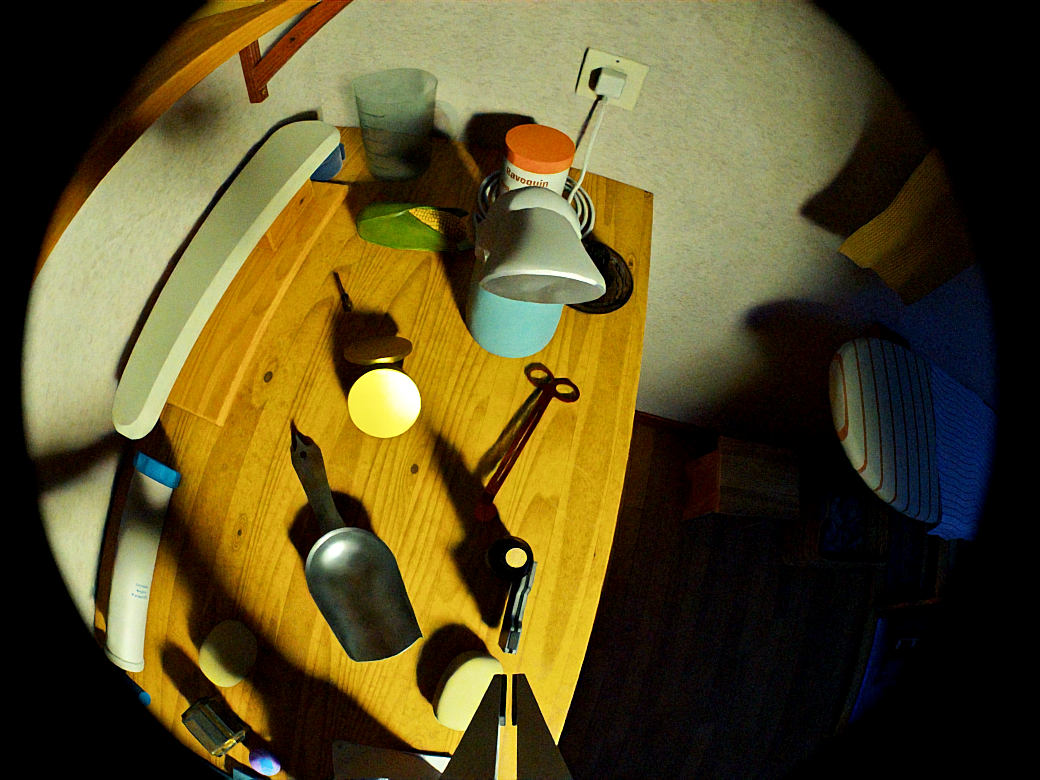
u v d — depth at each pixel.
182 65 0.147
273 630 0.345
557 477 0.450
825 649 1.156
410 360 0.482
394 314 0.502
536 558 0.415
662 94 0.485
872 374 0.589
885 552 1.129
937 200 0.318
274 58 0.359
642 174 0.627
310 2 0.218
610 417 0.484
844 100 0.362
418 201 0.578
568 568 0.414
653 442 1.433
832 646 1.161
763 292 0.773
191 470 0.395
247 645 0.311
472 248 0.553
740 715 1.048
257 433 0.426
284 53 0.354
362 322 0.493
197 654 0.311
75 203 0.115
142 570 0.305
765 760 0.947
